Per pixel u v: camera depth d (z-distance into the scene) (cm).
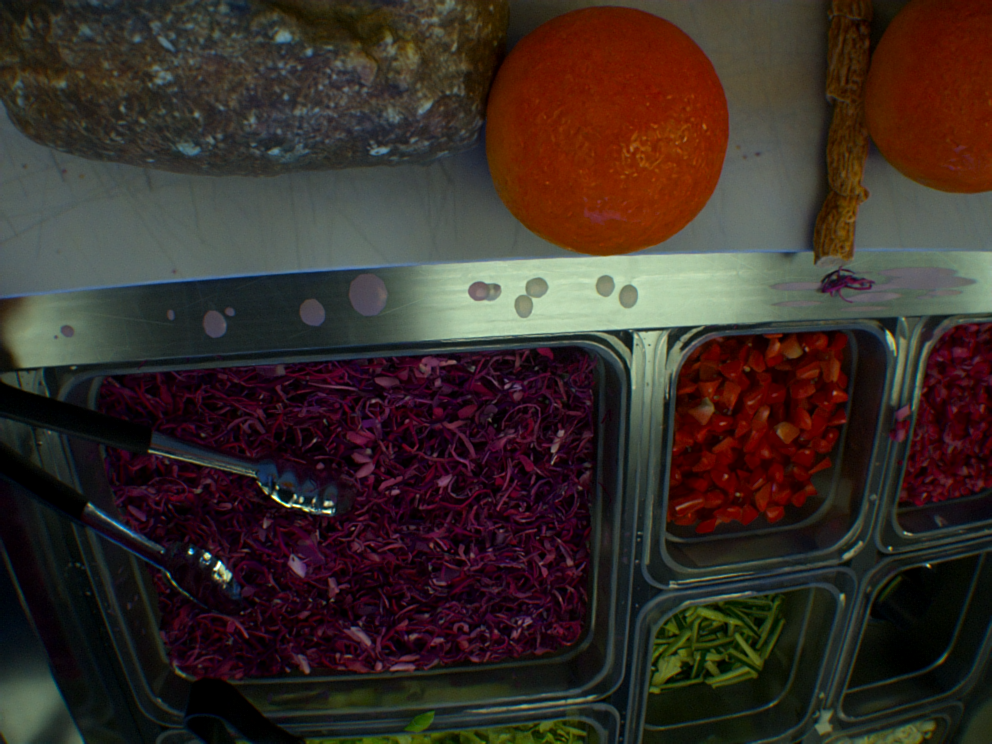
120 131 15.5
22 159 20.8
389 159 18.6
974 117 17.1
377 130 17.0
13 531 28.4
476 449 36.4
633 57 15.3
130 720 37.2
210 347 25.3
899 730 47.3
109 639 35.5
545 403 36.9
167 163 17.1
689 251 24.4
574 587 41.6
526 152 16.7
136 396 34.0
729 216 24.1
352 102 15.9
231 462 30.7
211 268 22.9
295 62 14.5
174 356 25.2
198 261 22.8
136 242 22.3
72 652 32.1
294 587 38.9
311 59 14.6
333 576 39.5
